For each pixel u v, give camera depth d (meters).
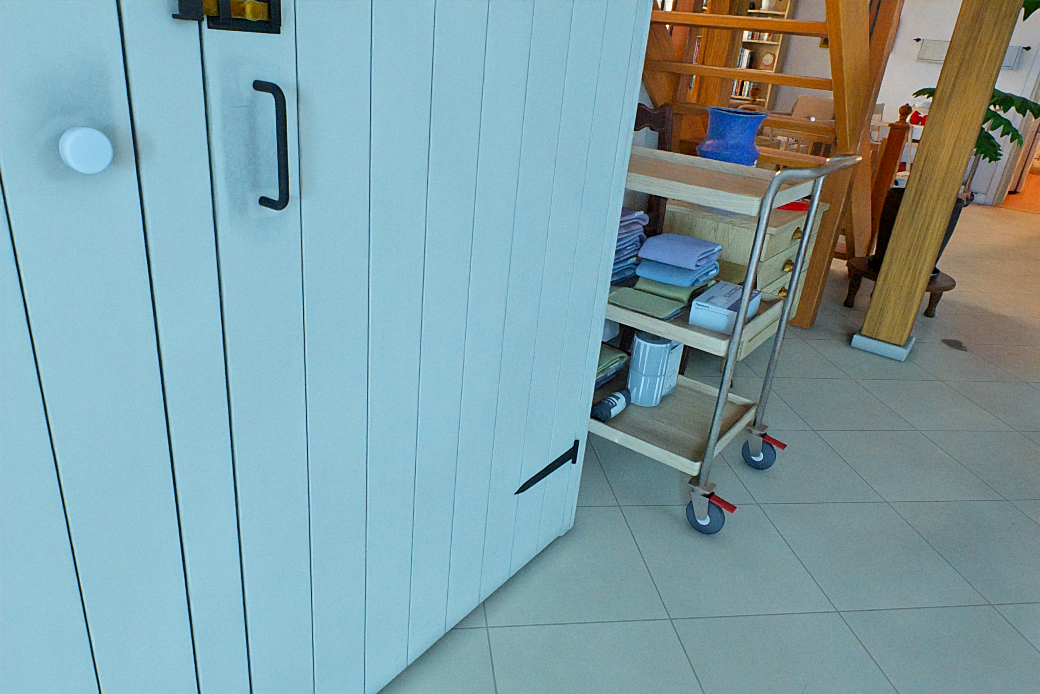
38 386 0.647
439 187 1.001
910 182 2.861
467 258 1.103
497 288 1.195
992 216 6.665
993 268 4.766
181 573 0.843
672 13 2.707
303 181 0.812
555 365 1.449
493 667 1.373
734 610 1.577
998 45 2.580
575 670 1.385
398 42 0.862
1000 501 2.095
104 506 0.736
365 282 0.941
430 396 1.136
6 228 0.588
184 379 0.766
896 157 3.953
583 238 1.381
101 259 0.657
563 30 1.123
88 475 0.712
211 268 0.752
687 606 1.574
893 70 7.435
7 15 0.545
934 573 1.761
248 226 0.772
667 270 1.907
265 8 0.700
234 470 0.867
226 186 0.737
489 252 1.145
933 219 2.848
